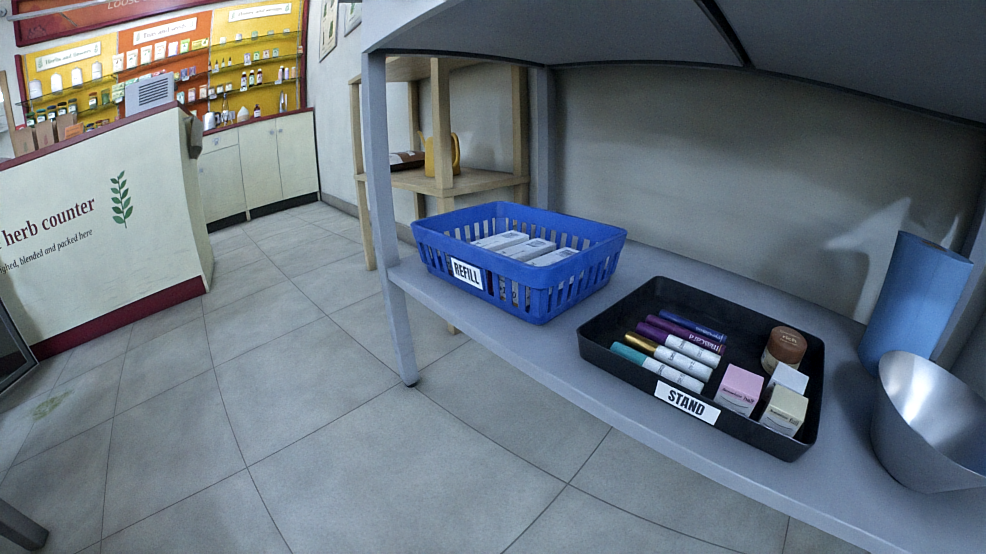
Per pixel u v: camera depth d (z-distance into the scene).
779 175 0.467
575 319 0.462
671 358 0.343
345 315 1.061
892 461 0.117
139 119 0.715
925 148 0.192
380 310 1.092
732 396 0.257
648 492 0.472
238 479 0.445
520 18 0.367
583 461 0.560
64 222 0.540
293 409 0.661
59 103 0.810
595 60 0.625
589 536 0.411
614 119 0.717
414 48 0.505
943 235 0.194
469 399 0.731
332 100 2.141
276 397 0.689
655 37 0.382
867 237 0.336
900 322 0.201
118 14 0.954
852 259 0.372
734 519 0.365
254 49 2.187
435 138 0.761
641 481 0.497
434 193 0.821
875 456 0.145
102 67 1.061
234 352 0.833
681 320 0.415
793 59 0.266
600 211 0.832
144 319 0.944
